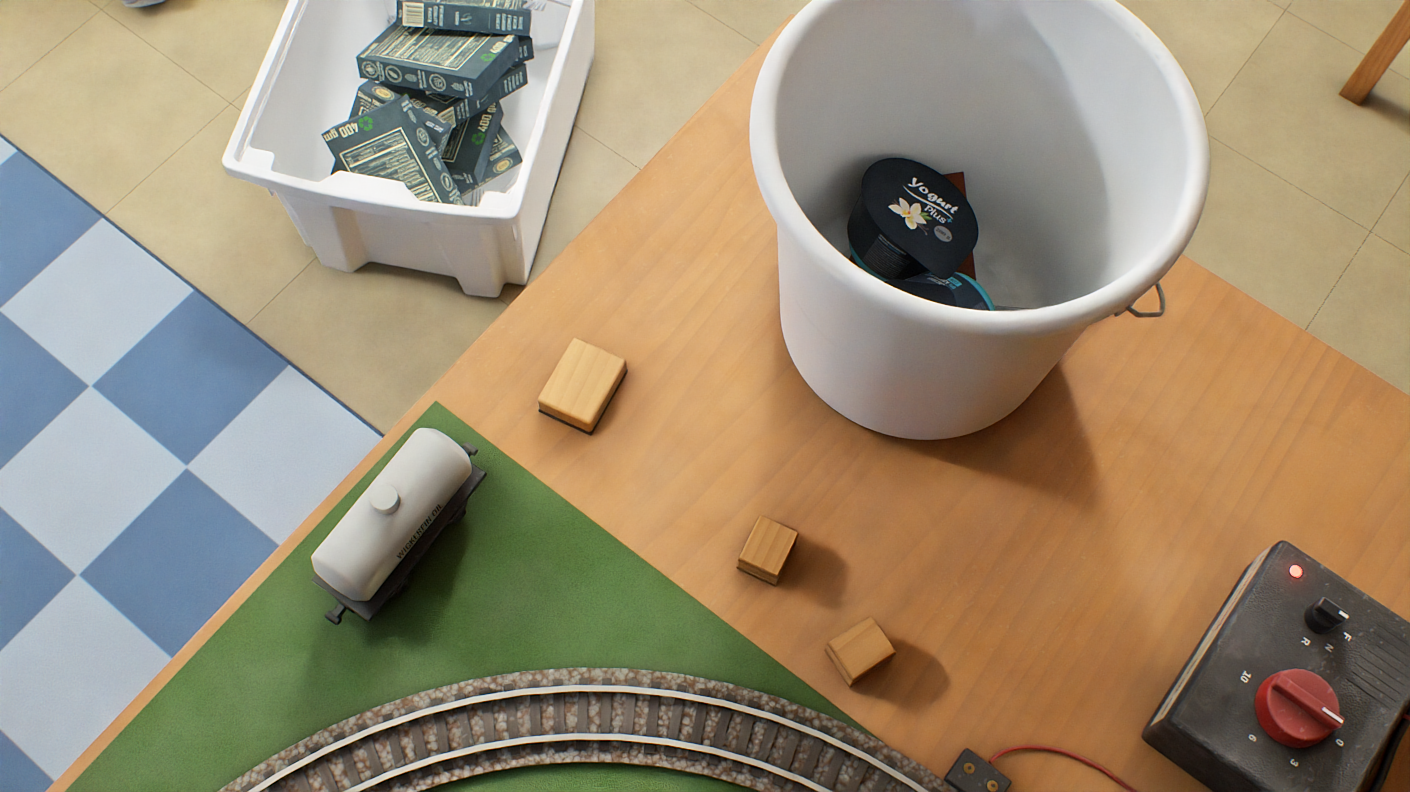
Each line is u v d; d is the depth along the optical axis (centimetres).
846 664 98.2
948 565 104.5
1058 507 106.6
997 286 114.0
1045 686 100.7
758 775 97.0
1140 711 100.0
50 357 194.1
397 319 198.0
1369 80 211.0
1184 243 84.8
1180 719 92.6
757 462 107.8
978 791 96.3
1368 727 92.5
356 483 106.6
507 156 203.2
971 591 103.6
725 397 110.1
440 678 100.3
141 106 213.2
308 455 188.3
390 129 188.0
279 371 193.6
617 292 114.0
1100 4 92.5
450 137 200.5
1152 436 109.2
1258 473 108.0
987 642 102.0
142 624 178.1
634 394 110.1
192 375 193.2
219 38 218.9
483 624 102.0
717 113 121.8
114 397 191.6
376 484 98.0
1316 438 109.3
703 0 223.3
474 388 110.2
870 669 98.3
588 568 103.9
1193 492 107.2
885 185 108.0
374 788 96.4
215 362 194.1
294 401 191.7
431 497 98.2
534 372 110.8
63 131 211.0
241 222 204.5
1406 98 217.1
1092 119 98.9
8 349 194.5
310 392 192.3
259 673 100.3
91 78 215.3
